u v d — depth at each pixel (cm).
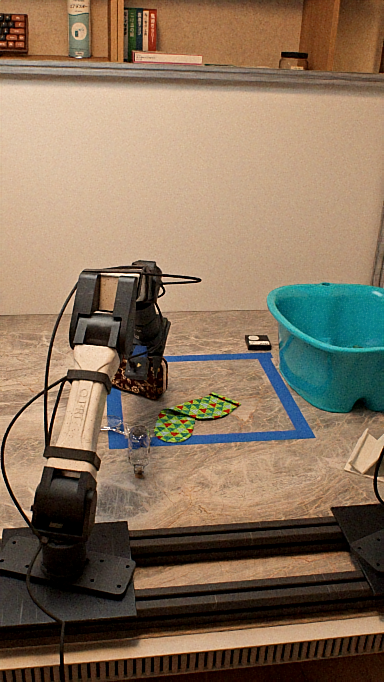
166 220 187.4
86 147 175.7
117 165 178.9
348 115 182.4
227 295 200.0
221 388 159.7
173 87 172.5
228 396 156.5
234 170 184.2
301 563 109.1
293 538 109.5
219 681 179.3
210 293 198.8
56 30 201.2
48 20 199.7
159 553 107.5
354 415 151.4
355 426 147.2
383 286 203.0
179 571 106.4
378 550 104.5
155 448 136.5
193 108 175.5
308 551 111.3
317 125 182.3
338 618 99.4
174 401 153.4
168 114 175.2
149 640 94.6
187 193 185.0
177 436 139.9
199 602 95.7
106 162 178.1
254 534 109.0
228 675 181.1
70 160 176.5
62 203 181.0
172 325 190.8
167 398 154.5
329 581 100.7
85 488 93.7
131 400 153.0
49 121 171.5
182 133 177.8
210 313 199.7
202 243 191.8
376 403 152.0
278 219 192.2
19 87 166.9
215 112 176.8
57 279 189.9
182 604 95.2
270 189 188.0
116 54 179.8
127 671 93.2
